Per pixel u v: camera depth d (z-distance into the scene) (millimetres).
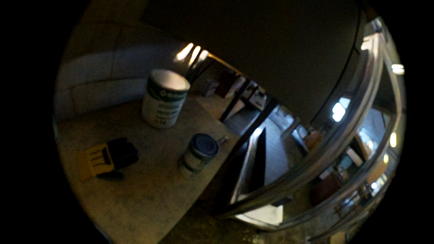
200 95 1002
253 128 619
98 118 202
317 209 195
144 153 274
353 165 1650
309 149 1513
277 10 92
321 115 103
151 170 248
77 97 117
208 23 127
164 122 396
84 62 105
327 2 55
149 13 169
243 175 484
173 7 140
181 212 196
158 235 97
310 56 94
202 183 319
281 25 97
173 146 376
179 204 214
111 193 100
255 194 252
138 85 455
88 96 182
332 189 518
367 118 2451
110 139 206
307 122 110
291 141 1892
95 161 110
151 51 403
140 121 354
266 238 280
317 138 1437
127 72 349
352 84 299
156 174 249
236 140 654
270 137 765
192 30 137
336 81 86
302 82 104
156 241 76
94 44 116
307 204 610
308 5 72
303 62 99
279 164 524
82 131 113
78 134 91
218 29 124
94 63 159
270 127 1820
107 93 289
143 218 115
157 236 92
